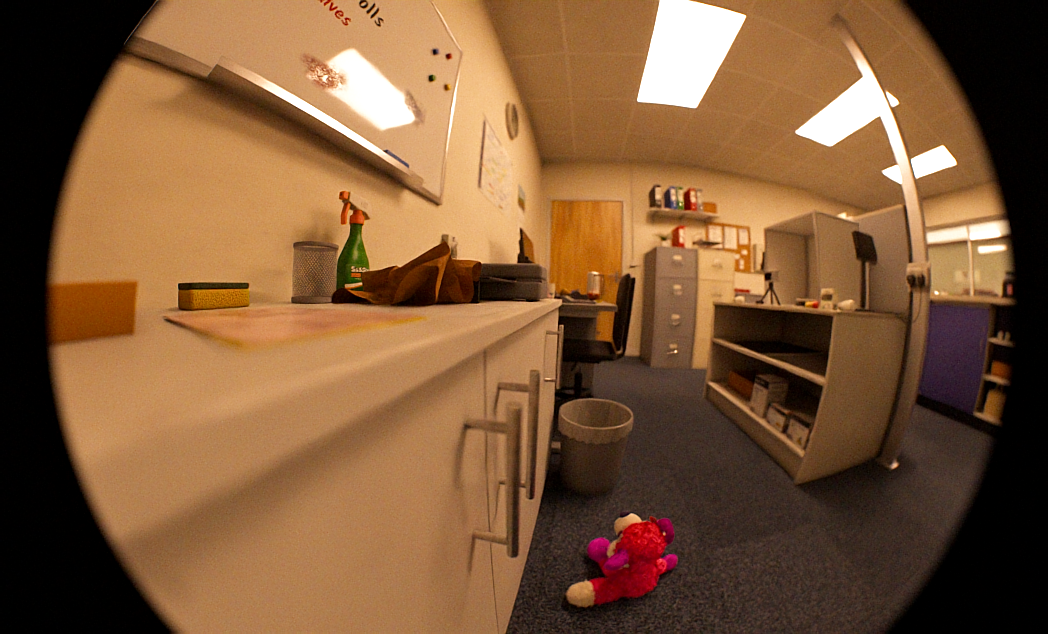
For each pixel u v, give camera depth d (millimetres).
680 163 3131
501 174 1741
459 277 418
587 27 1257
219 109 185
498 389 292
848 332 653
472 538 206
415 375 116
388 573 89
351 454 86
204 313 136
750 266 3092
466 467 202
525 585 517
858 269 880
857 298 892
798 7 463
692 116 2083
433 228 969
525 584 520
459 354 163
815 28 526
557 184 3518
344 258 480
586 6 1068
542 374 670
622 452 943
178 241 183
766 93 1400
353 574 68
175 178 152
